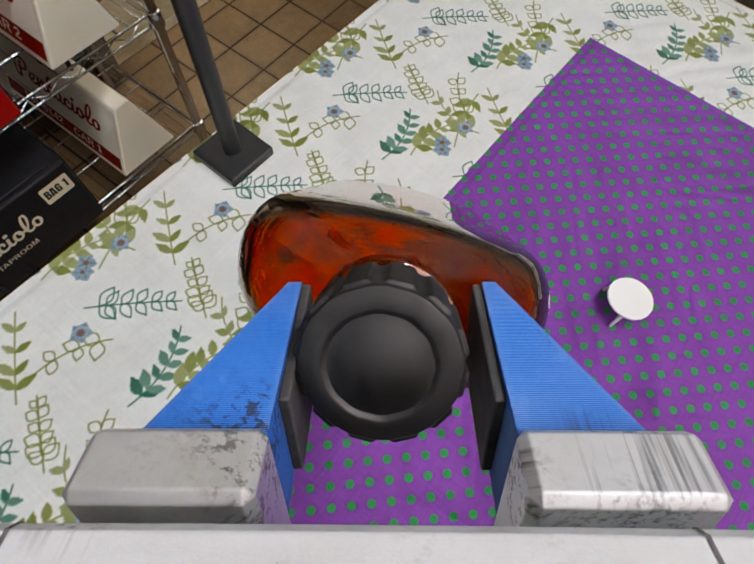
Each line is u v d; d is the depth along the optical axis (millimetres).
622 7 679
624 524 70
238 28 1833
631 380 467
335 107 584
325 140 563
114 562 56
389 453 430
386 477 422
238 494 68
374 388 89
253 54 1785
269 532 58
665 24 670
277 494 83
